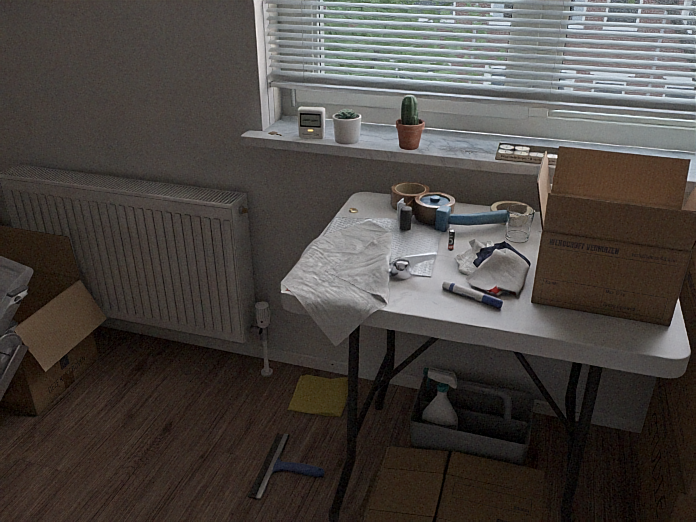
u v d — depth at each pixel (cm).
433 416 190.3
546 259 127.1
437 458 184.6
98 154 216.4
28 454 194.8
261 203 205.7
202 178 208.2
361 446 197.1
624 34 159.0
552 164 167.5
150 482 185.1
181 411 210.9
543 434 201.2
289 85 190.8
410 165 184.5
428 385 187.7
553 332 123.5
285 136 189.2
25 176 214.9
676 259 118.5
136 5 187.5
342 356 224.6
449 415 189.1
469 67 175.2
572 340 121.3
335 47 181.6
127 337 247.0
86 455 194.3
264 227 209.6
